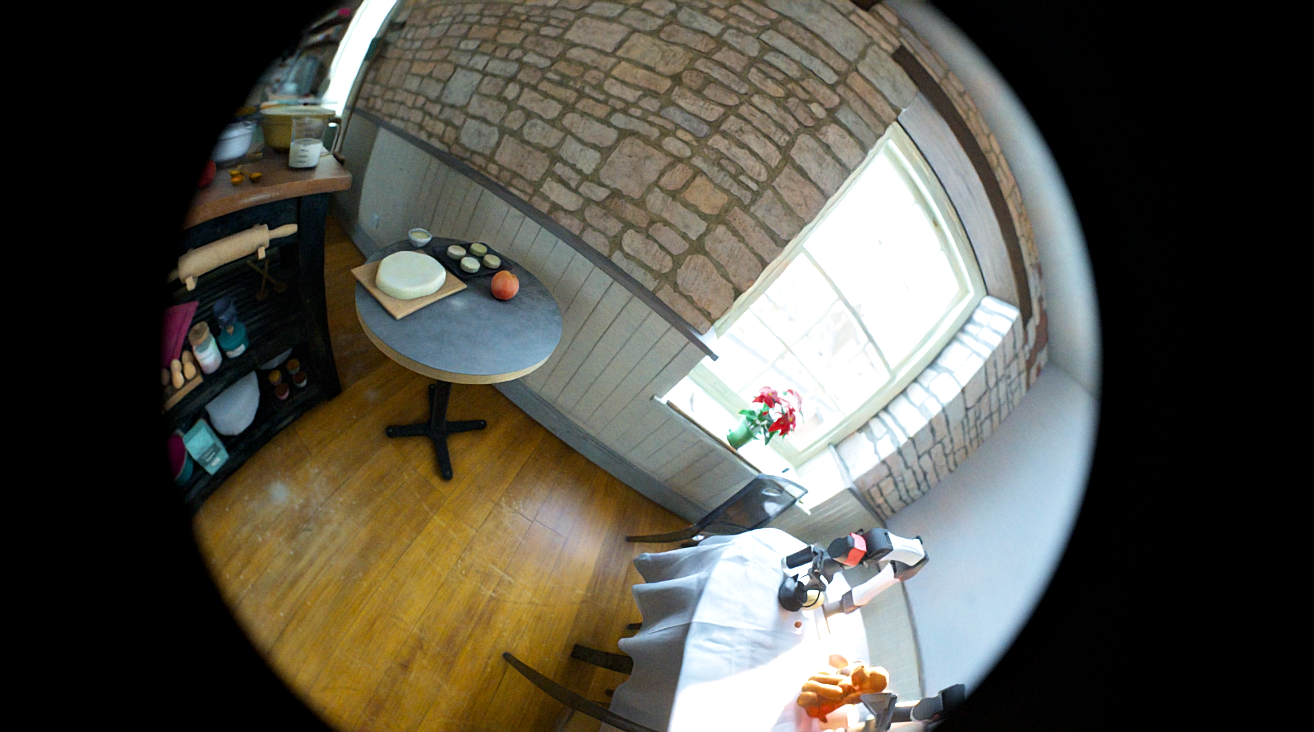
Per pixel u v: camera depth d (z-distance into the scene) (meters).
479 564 0.744
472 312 0.572
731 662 0.324
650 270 0.987
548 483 1.200
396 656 0.295
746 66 0.510
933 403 0.902
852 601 0.472
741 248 0.862
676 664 0.308
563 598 0.826
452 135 0.829
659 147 0.758
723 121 0.657
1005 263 0.403
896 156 0.667
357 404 0.782
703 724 0.188
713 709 0.220
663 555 0.774
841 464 1.279
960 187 0.453
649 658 0.363
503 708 0.344
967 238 0.617
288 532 0.286
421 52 0.536
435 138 0.845
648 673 0.331
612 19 0.478
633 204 0.880
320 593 0.257
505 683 0.433
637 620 0.893
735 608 0.447
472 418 1.171
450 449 0.993
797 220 0.756
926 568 0.724
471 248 0.713
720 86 0.583
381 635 0.317
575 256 0.968
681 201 0.836
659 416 1.218
